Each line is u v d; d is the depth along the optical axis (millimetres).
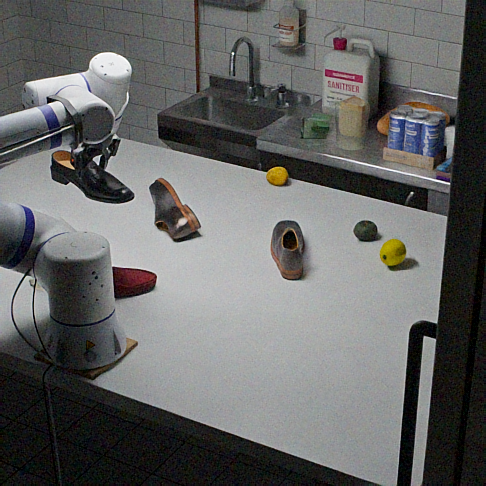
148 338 2775
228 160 4131
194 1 4242
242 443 2451
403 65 4009
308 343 2789
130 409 2584
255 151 4003
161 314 2878
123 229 3293
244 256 3177
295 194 3560
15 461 3660
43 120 2357
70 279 2509
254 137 3975
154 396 2559
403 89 4026
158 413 2531
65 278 2509
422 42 3934
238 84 4342
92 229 3284
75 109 2387
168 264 3115
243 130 4009
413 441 1875
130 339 2740
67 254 2507
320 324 2871
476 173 1535
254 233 3306
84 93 2441
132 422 3882
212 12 4265
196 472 3661
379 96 4083
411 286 3068
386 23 3962
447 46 3898
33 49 4752
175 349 2737
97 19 4526
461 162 1538
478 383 1696
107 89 2553
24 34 4737
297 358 2727
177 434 3835
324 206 3491
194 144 4112
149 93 4580
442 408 1749
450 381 1718
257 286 3029
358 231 3273
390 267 3159
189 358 2705
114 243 3212
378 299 2997
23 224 2569
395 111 3630
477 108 1490
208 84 4428
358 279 3089
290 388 2614
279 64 4239
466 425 1751
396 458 2401
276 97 4292
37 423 3848
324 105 3999
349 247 3255
